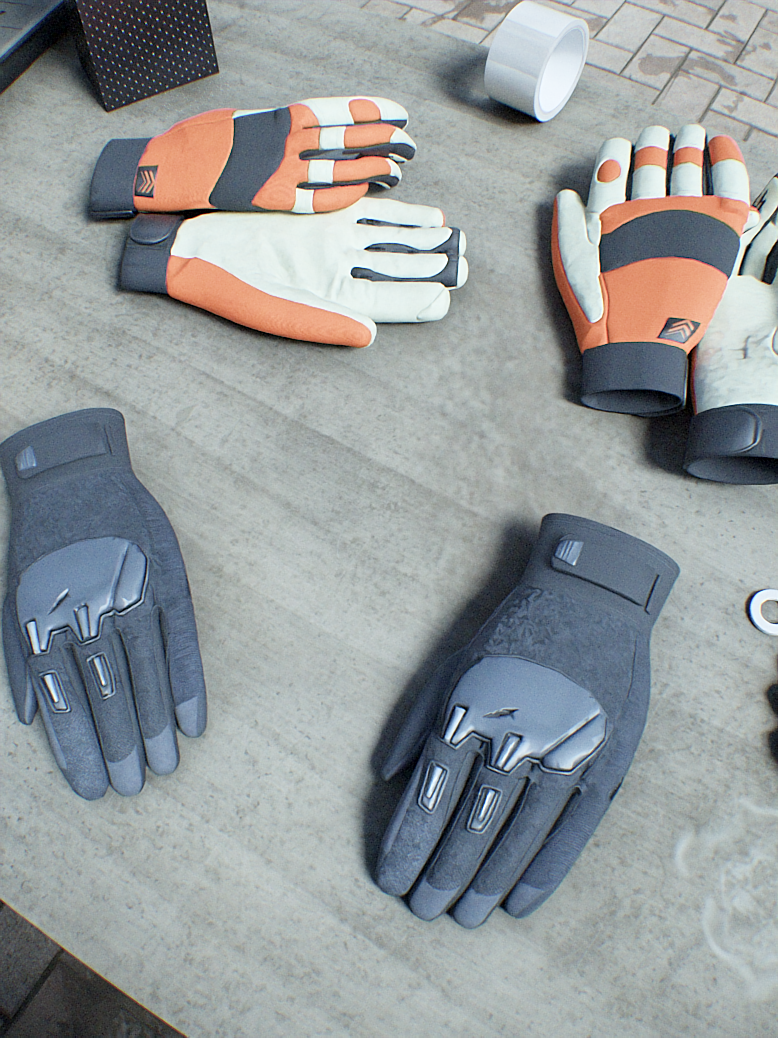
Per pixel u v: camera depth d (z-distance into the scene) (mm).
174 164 706
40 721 545
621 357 618
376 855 504
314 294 663
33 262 731
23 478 574
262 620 575
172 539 563
